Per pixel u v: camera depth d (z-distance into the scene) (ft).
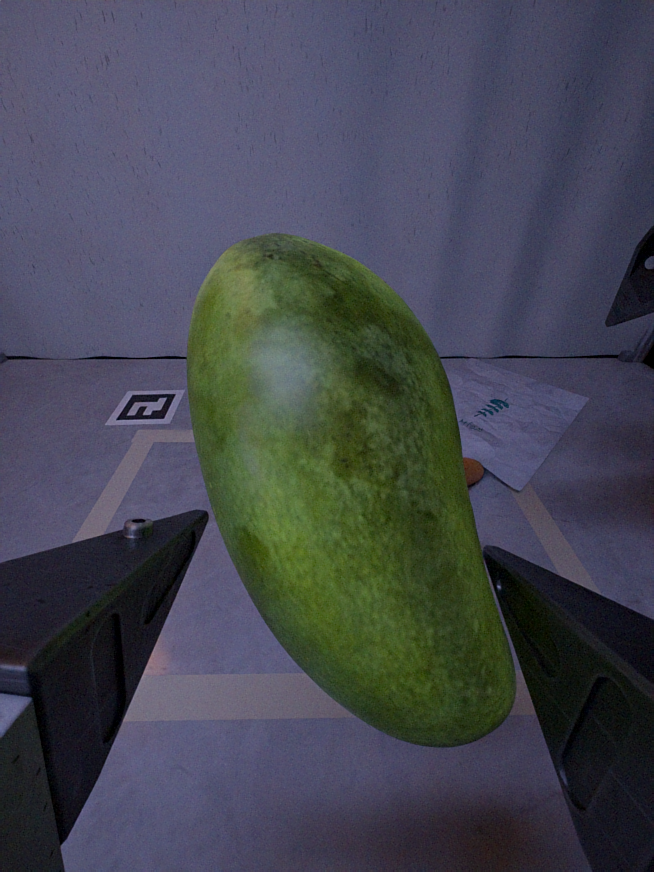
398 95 1.620
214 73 1.562
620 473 1.533
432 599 0.247
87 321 2.231
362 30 1.484
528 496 1.427
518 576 0.269
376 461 0.251
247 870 0.685
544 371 2.236
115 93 1.591
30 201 1.841
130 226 1.919
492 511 1.368
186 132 1.682
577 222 1.929
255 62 1.534
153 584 0.230
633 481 1.496
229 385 0.271
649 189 1.840
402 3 1.453
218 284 0.310
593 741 0.187
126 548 0.236
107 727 0.198
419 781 0.783
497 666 0.262
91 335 2.286
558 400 1.971
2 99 1.608
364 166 1.764
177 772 0.792
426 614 0.245
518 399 1.977
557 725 0.210
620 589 1.127
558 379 2.159
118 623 0.194
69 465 1.556
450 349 2.362
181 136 1.688
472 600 0.262
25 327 2.220
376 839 0.717
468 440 1.695
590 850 0.178
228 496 0.269
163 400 1.959
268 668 0.952
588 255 2.014
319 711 0.879
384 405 0.263
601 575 1.164
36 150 1.711
